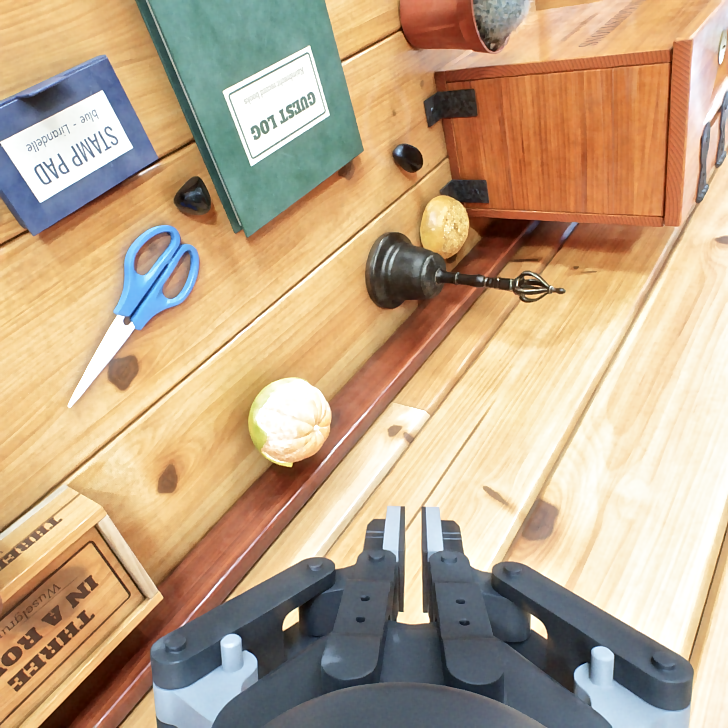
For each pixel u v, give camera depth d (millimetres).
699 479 465
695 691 354
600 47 575
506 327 677
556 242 798
